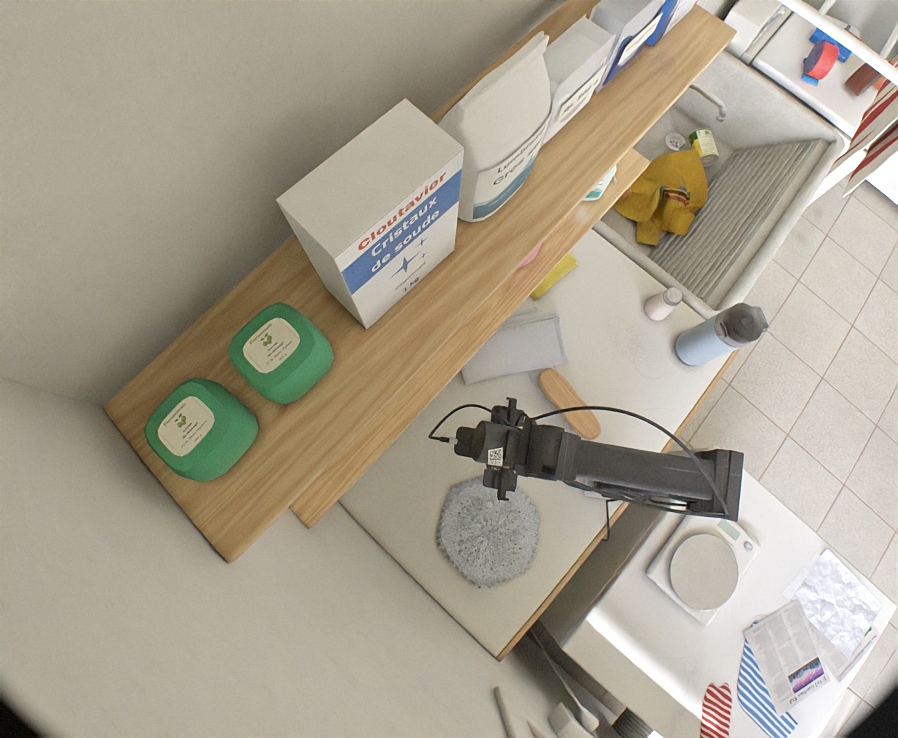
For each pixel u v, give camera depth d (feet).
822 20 1.997
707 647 3.288
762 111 5.126
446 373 2.663
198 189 1.315
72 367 1.371
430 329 1.664
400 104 1.251
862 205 7.734
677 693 3.183
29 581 0.744
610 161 1.897
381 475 3.615
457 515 3.486
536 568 3.419
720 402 6.640
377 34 1.444
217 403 1.354
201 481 1.366
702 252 4.726
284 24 1.164
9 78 0.769
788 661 3.234
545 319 3.833
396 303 1.692
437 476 3.620
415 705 1.601
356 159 1.195
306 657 1.324
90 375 1.458
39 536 0.858
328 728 1.094
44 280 1.104
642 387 3.860
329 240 1.123
